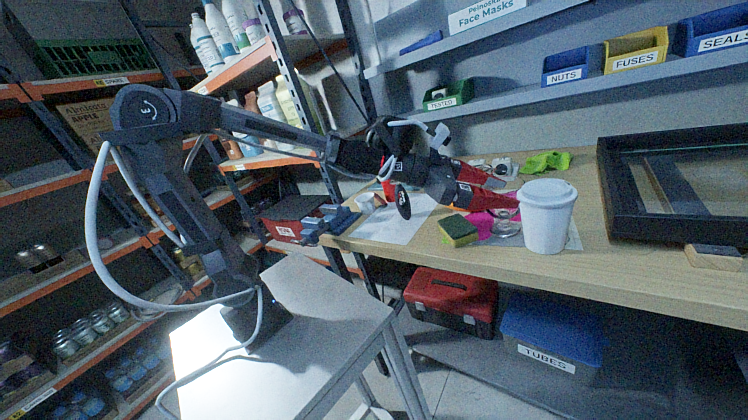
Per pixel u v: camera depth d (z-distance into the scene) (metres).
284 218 1.548
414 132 0.433
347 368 0.388
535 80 0.864
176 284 1.666
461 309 1.041
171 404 1.456
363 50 1.155
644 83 0.734
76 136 1.251
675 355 0.851
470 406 1.054
